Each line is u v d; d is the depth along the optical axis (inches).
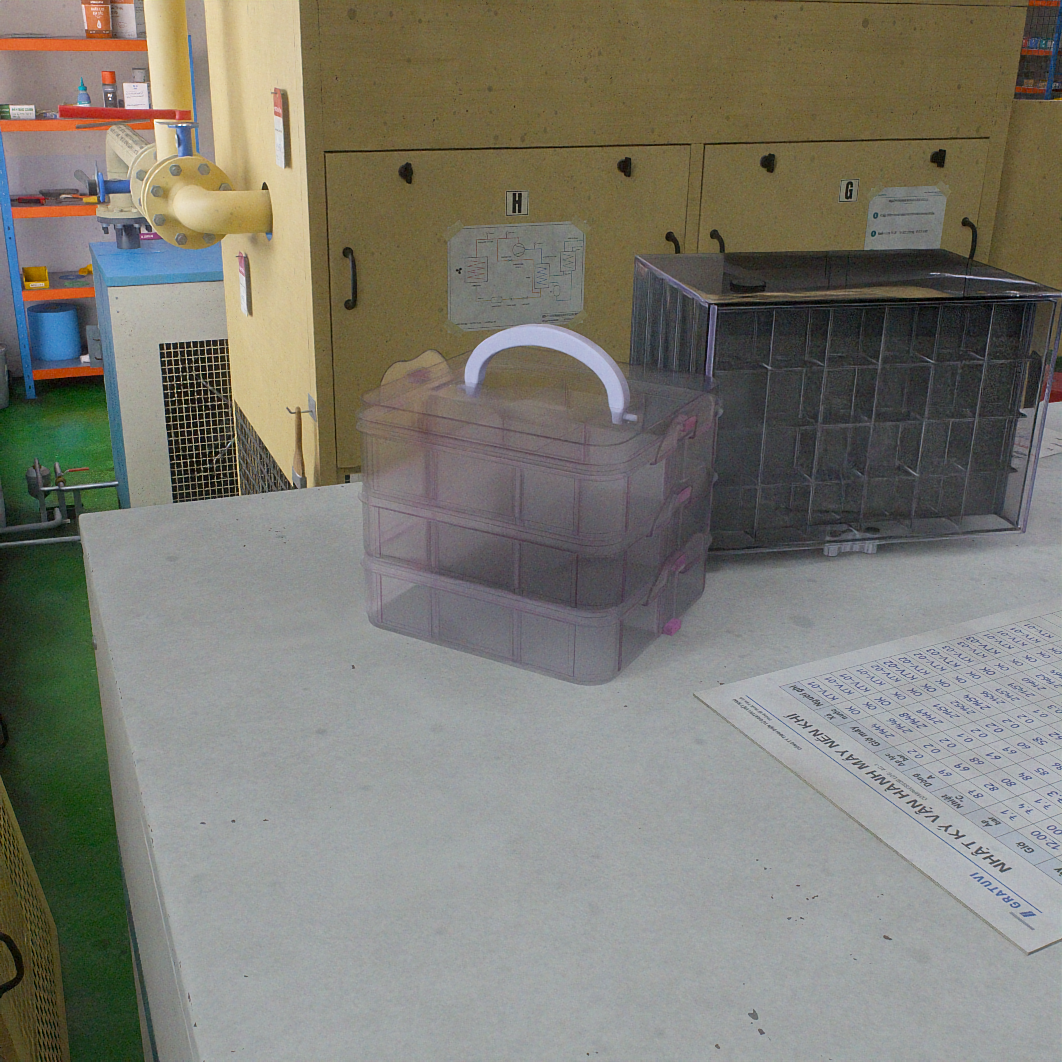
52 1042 87.91
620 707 24.57
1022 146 121.78
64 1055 91.40
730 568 30.75
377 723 23.85
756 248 110.42
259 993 17.33
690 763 22.81
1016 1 111.43
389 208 97.21
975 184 116.57
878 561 31.32
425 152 96.70
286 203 101.72
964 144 114.57
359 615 28.00
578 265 104.68
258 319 119.33
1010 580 30.43
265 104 104.37
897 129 111.53
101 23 229.87
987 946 18.50
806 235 111.83
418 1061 16.28
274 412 117.77
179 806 21.29
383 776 22.23
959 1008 17.34
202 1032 16.67
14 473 207.19
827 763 22.78
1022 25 112.52
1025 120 120.88
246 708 24.26
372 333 100.27
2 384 237.30
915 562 31.30
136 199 120.88
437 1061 16.29
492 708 24.44
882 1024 17.04
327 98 92.74
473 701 24.67
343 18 91.19
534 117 99.00
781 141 108.52
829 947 18.41
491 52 95.98
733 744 23.42
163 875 19.64
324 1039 16.59
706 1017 17.09
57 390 250.75
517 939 18.44
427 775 22.29
